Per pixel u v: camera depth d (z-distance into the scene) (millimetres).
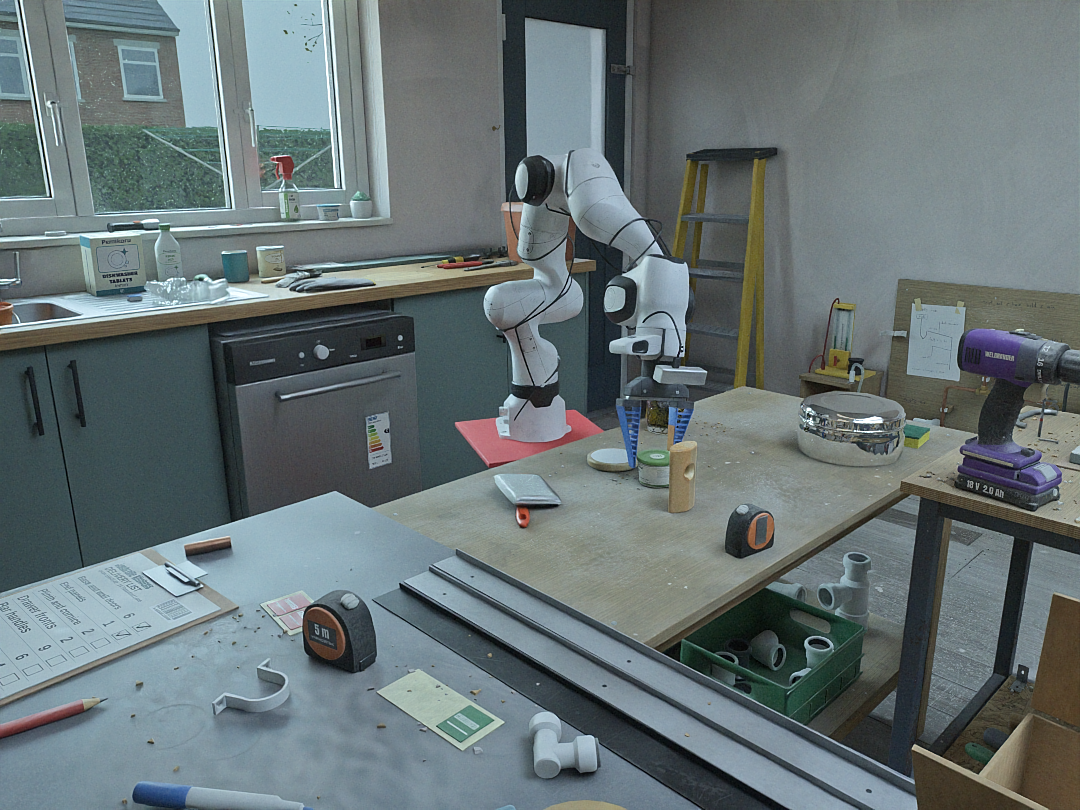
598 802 568
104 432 2142
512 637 863
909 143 3332
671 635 1033
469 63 3405
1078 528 1106
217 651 847
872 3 3329
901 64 3295
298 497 2440
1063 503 1175
